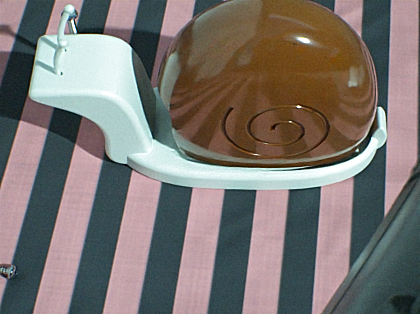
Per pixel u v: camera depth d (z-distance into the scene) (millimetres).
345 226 516
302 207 523
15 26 594
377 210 522
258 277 499
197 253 506
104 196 526
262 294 493
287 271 501
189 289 495
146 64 578
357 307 131
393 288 128
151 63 578
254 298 492
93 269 501
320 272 501
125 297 492
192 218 518
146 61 579
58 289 494
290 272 501
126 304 490
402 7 605
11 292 493
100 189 528
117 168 536
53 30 593
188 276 499
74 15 527
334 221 518
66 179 532
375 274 132
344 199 526
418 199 134
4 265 502
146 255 506
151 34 591
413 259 128
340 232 514
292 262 504
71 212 520
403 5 606
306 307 489
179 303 490
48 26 595
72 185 530
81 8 603
